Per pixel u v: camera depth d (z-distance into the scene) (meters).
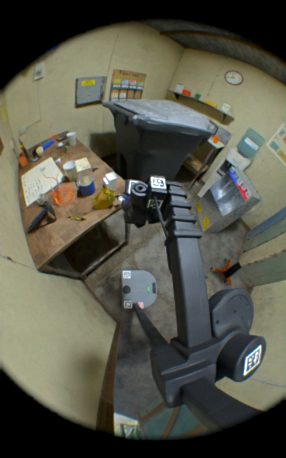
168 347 0.150
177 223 0.221
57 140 0.712
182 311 0.161
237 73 0.439
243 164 1.144
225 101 0.912
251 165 1.304
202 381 0.066
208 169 1.864
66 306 0.393
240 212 1.201
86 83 0.494
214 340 0.129
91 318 0.524
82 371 0.139
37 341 0.109
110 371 0.219
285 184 1.040
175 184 0.274
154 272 1.208
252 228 1.848
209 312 0.160
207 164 1.817
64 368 0.103
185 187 1.953
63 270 0.547
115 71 0.550
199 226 1.645
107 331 0.544
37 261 0.343
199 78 0.809
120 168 1.291
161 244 1.372
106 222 1.310
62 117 0.703
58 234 0.427
